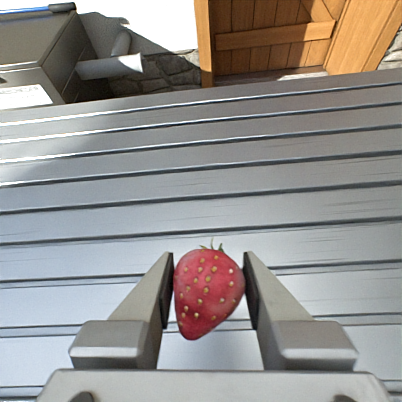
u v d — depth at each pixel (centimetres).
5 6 109.5
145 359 6.8
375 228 26.4
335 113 36.9
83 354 6.4
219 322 10.1
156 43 124.4
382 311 22.1
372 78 40.6
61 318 24.8
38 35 90.8
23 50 84.8
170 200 32.3
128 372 5.5
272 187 30.8
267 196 30.1
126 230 29.7
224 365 21.2
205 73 137.6
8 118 45.8
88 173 35.6
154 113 41.6
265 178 31.6
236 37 162.7
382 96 37.9
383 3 118.0
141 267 26.9
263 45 167.5
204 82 142.5
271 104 39.7
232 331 22.5
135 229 29.6
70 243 30.9
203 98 42.5
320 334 6.6
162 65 134.0
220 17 153.7
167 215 30.2
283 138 35.2
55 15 100.6
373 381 5.2
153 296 8.9
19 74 83.3
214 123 38.6
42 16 101.6
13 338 24.3
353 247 25.5
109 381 5.3
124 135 39.3
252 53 173.7
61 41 93.9
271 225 28.1
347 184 30.0
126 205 33.2
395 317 22.7
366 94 38.6
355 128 35.0
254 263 10.8
